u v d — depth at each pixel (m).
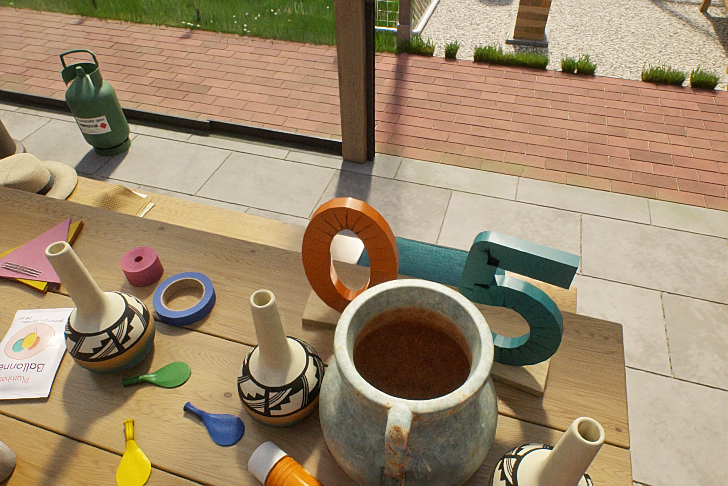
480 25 3.842
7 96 3.086
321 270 0.829
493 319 0.914
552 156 2.596
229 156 2.636
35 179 1.610
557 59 3.403
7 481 0.720
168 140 2.753
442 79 3.222
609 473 0.717
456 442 0.599
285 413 0.716
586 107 2.947
